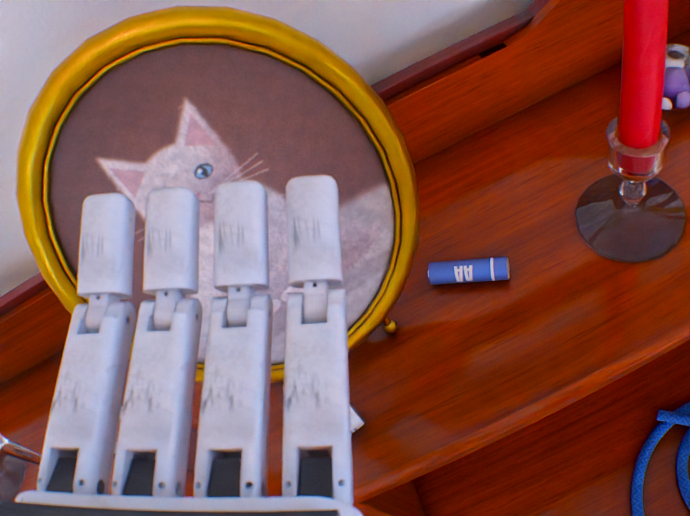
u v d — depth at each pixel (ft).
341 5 1.145
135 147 0.695
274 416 1.069
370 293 0.997
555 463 1.765
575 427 1.807
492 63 1.151
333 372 0.397
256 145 0.755
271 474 1.001
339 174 0.829
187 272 0.449
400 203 0.884
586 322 0.948
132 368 0.407
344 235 0.899
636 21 0.644
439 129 1.251
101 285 0.444
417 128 1.228
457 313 1.053
